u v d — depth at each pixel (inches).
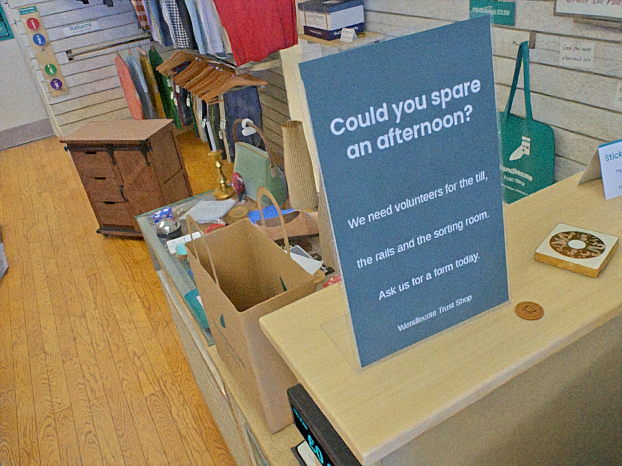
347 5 96.78
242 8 101.86
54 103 185.93
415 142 18.32
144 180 129.06
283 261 39.88
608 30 60.39
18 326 117.20
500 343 20.81
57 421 92.02
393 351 20.67
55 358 106.26
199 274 40.91
